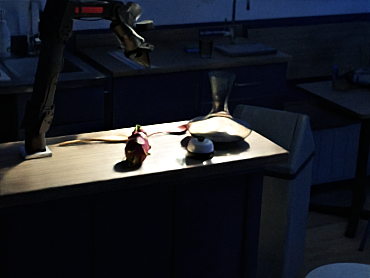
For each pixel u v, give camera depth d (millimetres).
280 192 3524
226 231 2632
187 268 2604
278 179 3509
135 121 4054
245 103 4334
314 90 4357
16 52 4187
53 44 2331
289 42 4967
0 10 4017
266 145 2555
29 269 2335
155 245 2517
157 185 2442
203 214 2566
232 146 2534
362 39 5228
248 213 2643
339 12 5116
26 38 4197
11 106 3702
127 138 2544
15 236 2274
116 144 2510
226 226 2625
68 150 2442
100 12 2464
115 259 2463
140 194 2432
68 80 3706
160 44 4504
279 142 3536
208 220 2583
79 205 2346
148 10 4492
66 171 2277
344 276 2472
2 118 3890
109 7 2491
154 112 4089
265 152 2493
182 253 2568
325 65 5136
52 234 2334
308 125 3587
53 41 2324
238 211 2629
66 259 2382
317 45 5071
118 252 2460
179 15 4592
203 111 4225
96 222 2384
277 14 4901
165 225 2511
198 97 4183
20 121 3682
